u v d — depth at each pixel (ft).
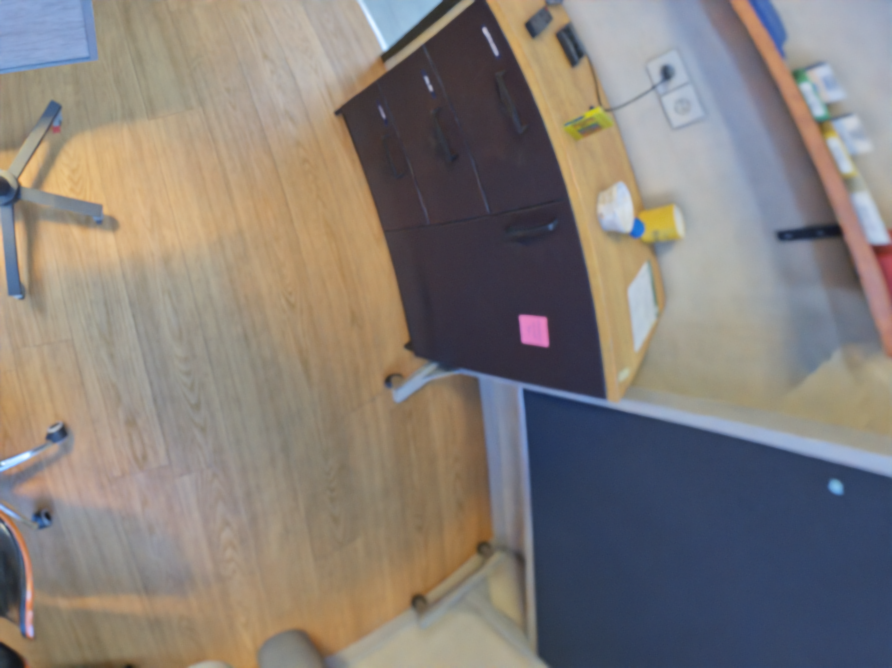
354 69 4.387
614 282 0.872
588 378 0.808
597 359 0.787
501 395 2.194
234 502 2.425
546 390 1.197
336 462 2.504
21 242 3.605
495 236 1.851
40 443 2.752
